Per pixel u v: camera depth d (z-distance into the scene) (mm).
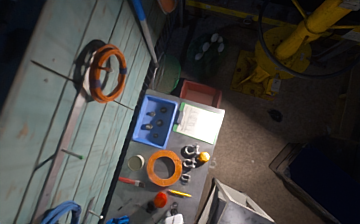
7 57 401
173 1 1133
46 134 559
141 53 1135
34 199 582
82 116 717
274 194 2089
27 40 405
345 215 1707
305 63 1611
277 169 1928
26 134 485
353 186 1732
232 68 2292
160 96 1400
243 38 2330
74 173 774
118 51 711
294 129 2162
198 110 1365
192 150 1338
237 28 2351
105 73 786
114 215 1315
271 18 2036
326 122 2150
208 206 1906
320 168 1768
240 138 2185
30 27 409
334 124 2128
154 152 1352
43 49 461
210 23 2380
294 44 1390
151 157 1329
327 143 2122
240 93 2249
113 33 757
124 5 779
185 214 1288
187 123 1358
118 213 1315
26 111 465
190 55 2228
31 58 419
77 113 660
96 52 626
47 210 664
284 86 2228
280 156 2061
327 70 2222
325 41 2134
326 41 2129
